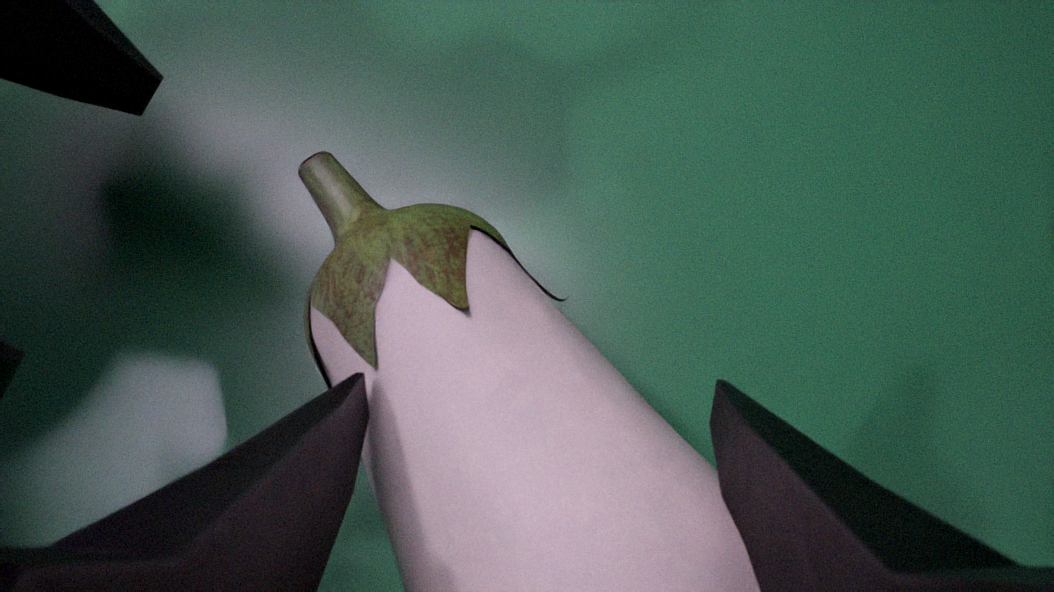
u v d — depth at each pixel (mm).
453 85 200
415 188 190
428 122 196
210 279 179
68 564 54
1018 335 191
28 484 161
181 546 71
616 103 202
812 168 201
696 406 179
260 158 189
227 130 191
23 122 187
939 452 180
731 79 207
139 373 171
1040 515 177
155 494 81
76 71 122
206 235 182
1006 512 176
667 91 204
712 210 194
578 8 210
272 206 186
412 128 195
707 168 198
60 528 159
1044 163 208
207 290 178
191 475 86
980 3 224
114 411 168
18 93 190
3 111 188
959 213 200
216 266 180
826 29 215
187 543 72
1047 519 176
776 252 192
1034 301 194
